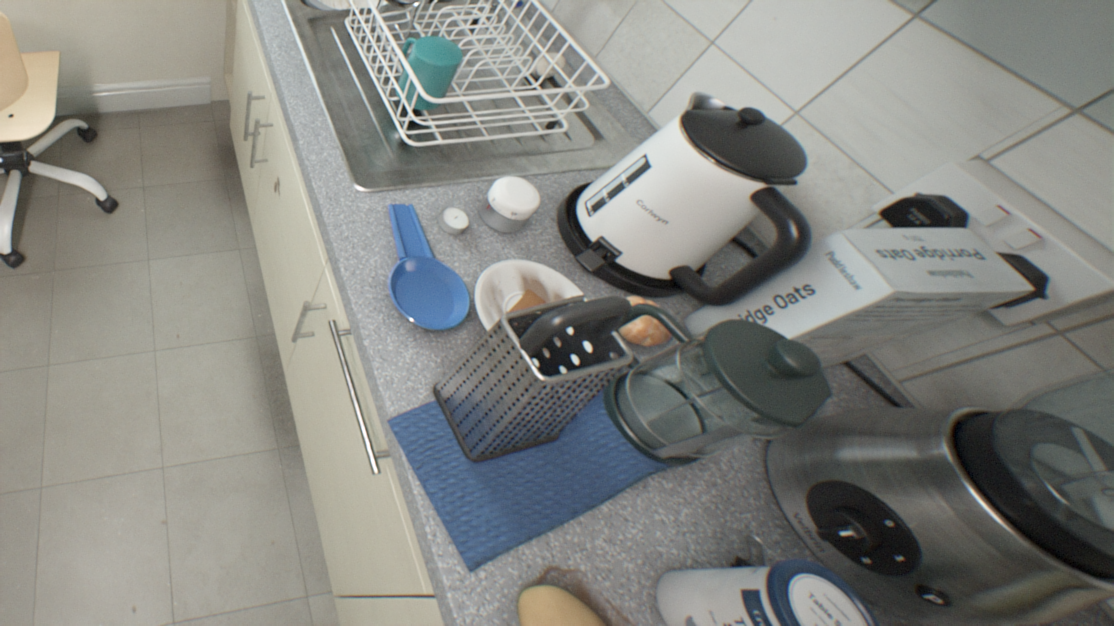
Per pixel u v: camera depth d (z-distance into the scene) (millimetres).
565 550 515
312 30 1043
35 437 1382
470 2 1122
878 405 612
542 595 454
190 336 1568
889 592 466
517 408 468
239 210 1865
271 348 1551
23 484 1313
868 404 613
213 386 1478
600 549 516
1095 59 476
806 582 393
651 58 896
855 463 480
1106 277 462
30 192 1889
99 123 2118
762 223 754
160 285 1671
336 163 825
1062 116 496
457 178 807
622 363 439
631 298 653
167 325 1587
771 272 547
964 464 425
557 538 521
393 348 638
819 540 500
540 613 447
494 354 488
